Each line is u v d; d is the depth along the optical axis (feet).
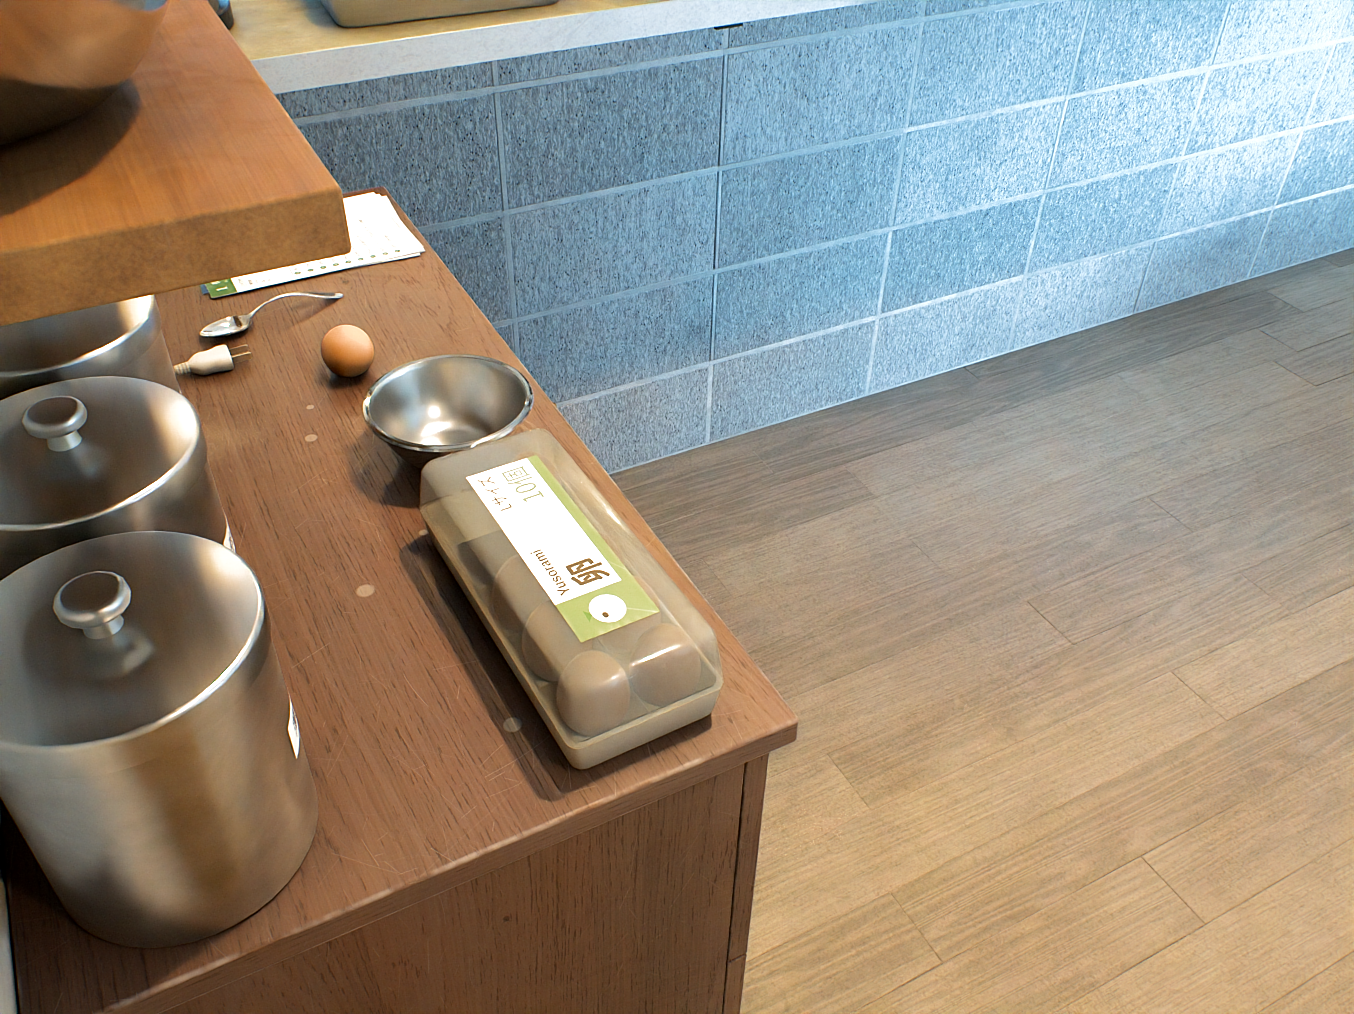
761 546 7.095
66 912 1.983
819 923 5.152
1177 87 8.040
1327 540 7.229
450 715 2.330
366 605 2.567
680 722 2.286
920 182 7.418
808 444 7.910
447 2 4.462
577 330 6.813
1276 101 8.640
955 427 8.096
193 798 1.753
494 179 6.003
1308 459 7.874
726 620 6.598
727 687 2.400
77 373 2.357
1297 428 8.154
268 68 4.144
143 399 2.231
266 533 2.747
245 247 1.243
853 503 7.428
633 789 2.203
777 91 6.511
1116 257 8.811
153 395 2.244
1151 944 5.102
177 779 1.712
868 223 7.410
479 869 2.111
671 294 6.989
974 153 7.496
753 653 6.405
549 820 2.143
